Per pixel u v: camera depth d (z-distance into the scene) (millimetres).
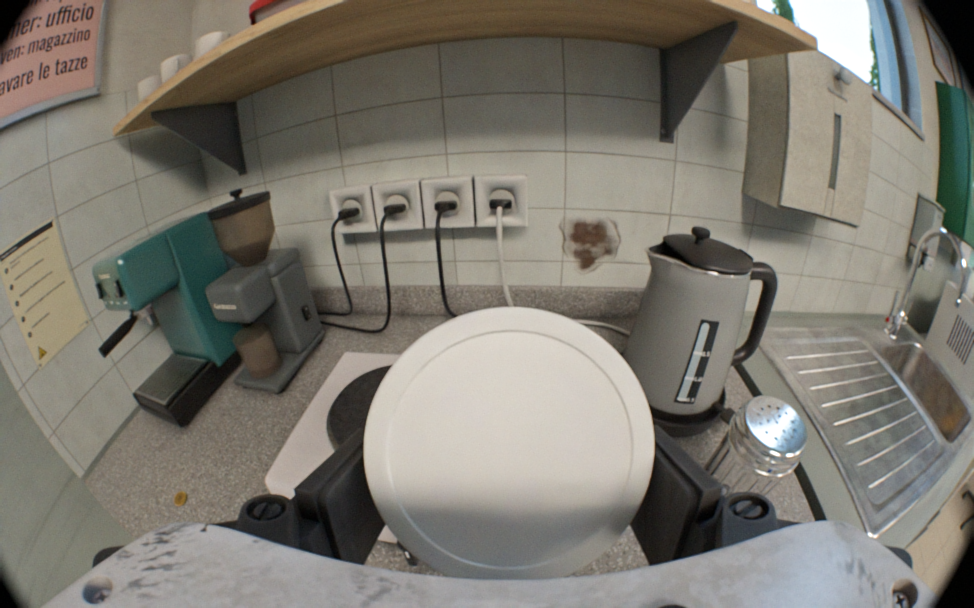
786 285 544
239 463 345
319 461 290
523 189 503
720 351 309
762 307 336
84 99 194
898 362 392
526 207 518
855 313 528
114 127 281
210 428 393
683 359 326
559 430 74
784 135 317
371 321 649
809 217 456
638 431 72
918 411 209
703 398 336
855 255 457
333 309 680
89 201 283
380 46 403
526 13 305
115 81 249
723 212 502
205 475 319
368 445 74
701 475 55
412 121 502
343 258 652
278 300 469
